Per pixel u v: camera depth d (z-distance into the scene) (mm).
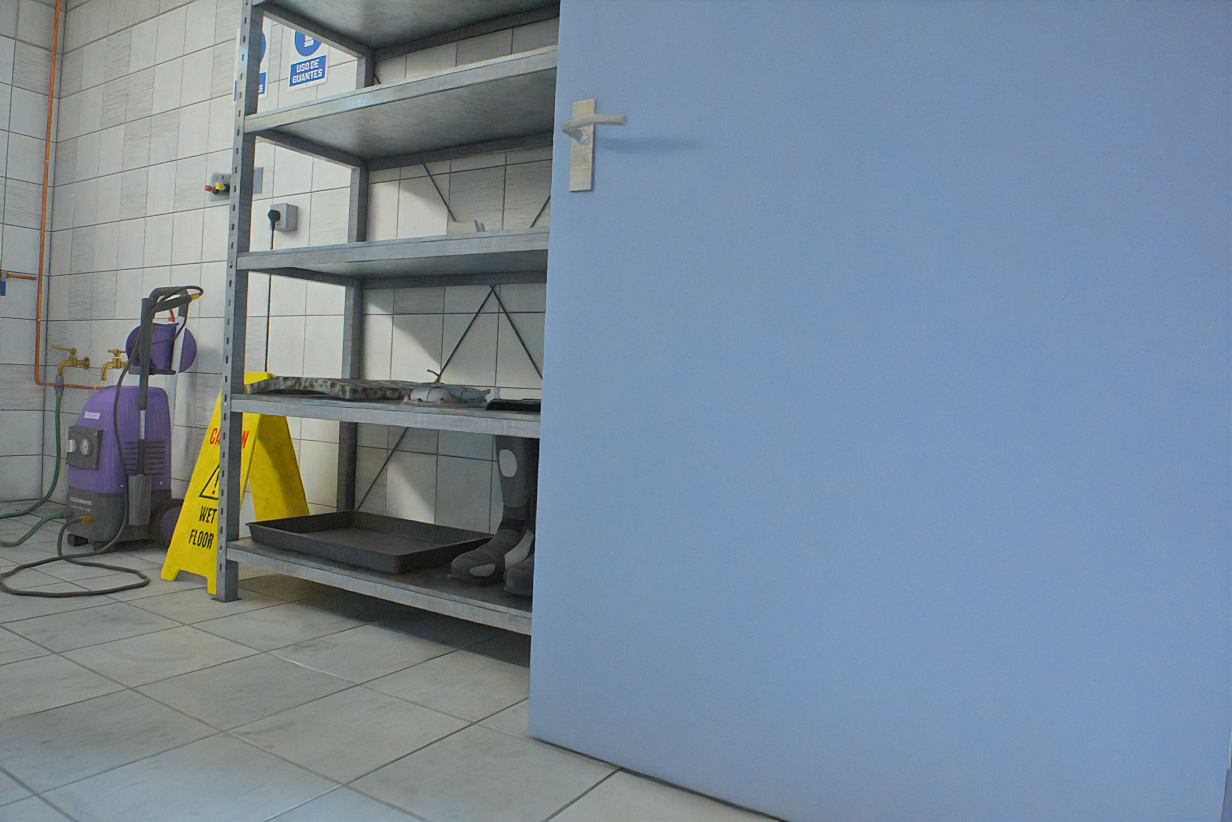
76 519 2576
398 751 1335
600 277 1336
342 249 1922
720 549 1214
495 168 2247
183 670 1636
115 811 1085
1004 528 1003
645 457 1286
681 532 1250
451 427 1741
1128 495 929
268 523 2220
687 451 1246
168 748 1287
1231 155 874
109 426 2617
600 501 1332
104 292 3321
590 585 1341
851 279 1111
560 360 1378
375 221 2488
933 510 1050
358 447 2517
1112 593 937
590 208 1348
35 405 3562
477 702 1566
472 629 2037
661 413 1271
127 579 2316
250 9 2122
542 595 1394
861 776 1095
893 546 1077
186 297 2734
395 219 2444
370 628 1998
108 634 1824
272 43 2764
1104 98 944
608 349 1326
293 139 2263
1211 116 885
